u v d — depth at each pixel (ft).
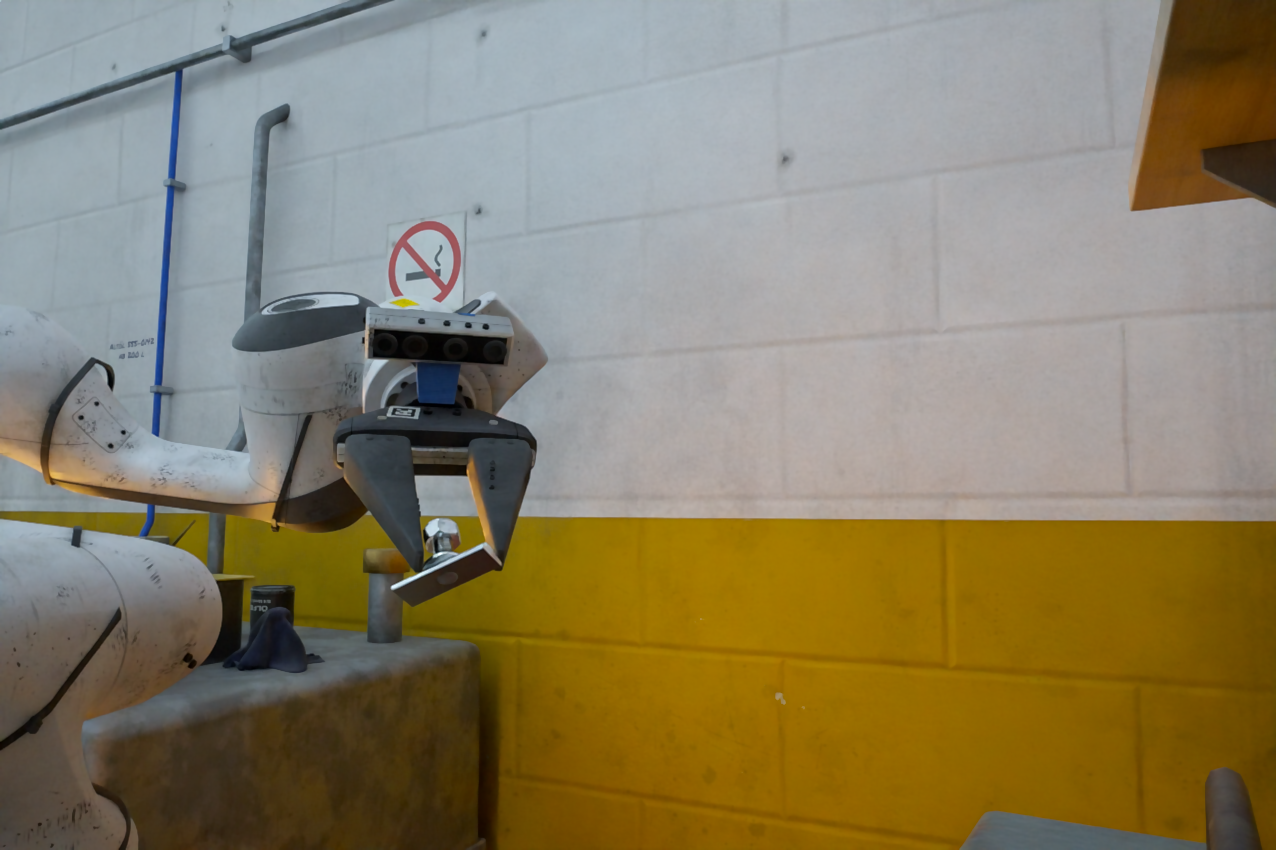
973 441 4.261
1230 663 3.729
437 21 5.968
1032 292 4.204
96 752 3.064
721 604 4.737
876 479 4.444
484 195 5.661
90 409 2.176
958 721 4.177
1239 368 3.811
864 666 4.388
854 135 4.648
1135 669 3.881
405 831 4.455
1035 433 4.145
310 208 6.326
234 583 4.356
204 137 6.908
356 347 2.102
